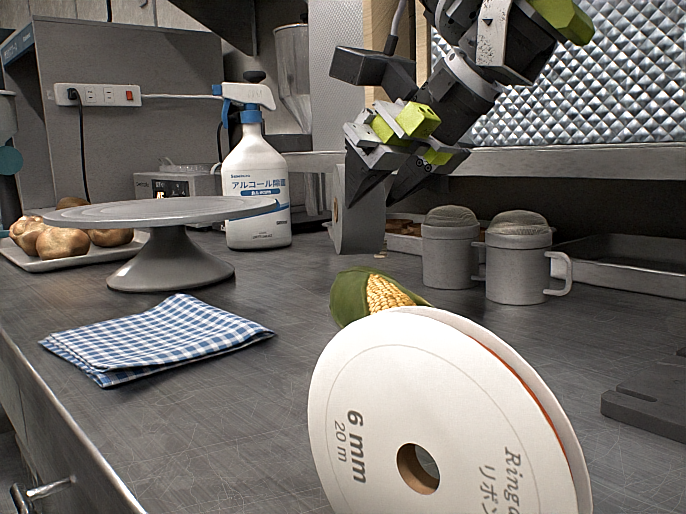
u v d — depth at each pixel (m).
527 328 0.500
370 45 0.880
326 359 0.217
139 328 0.524
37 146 1.692
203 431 0.339
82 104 1.336
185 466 0.303
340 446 0.220
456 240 0.627
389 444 0.202
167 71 1.476
